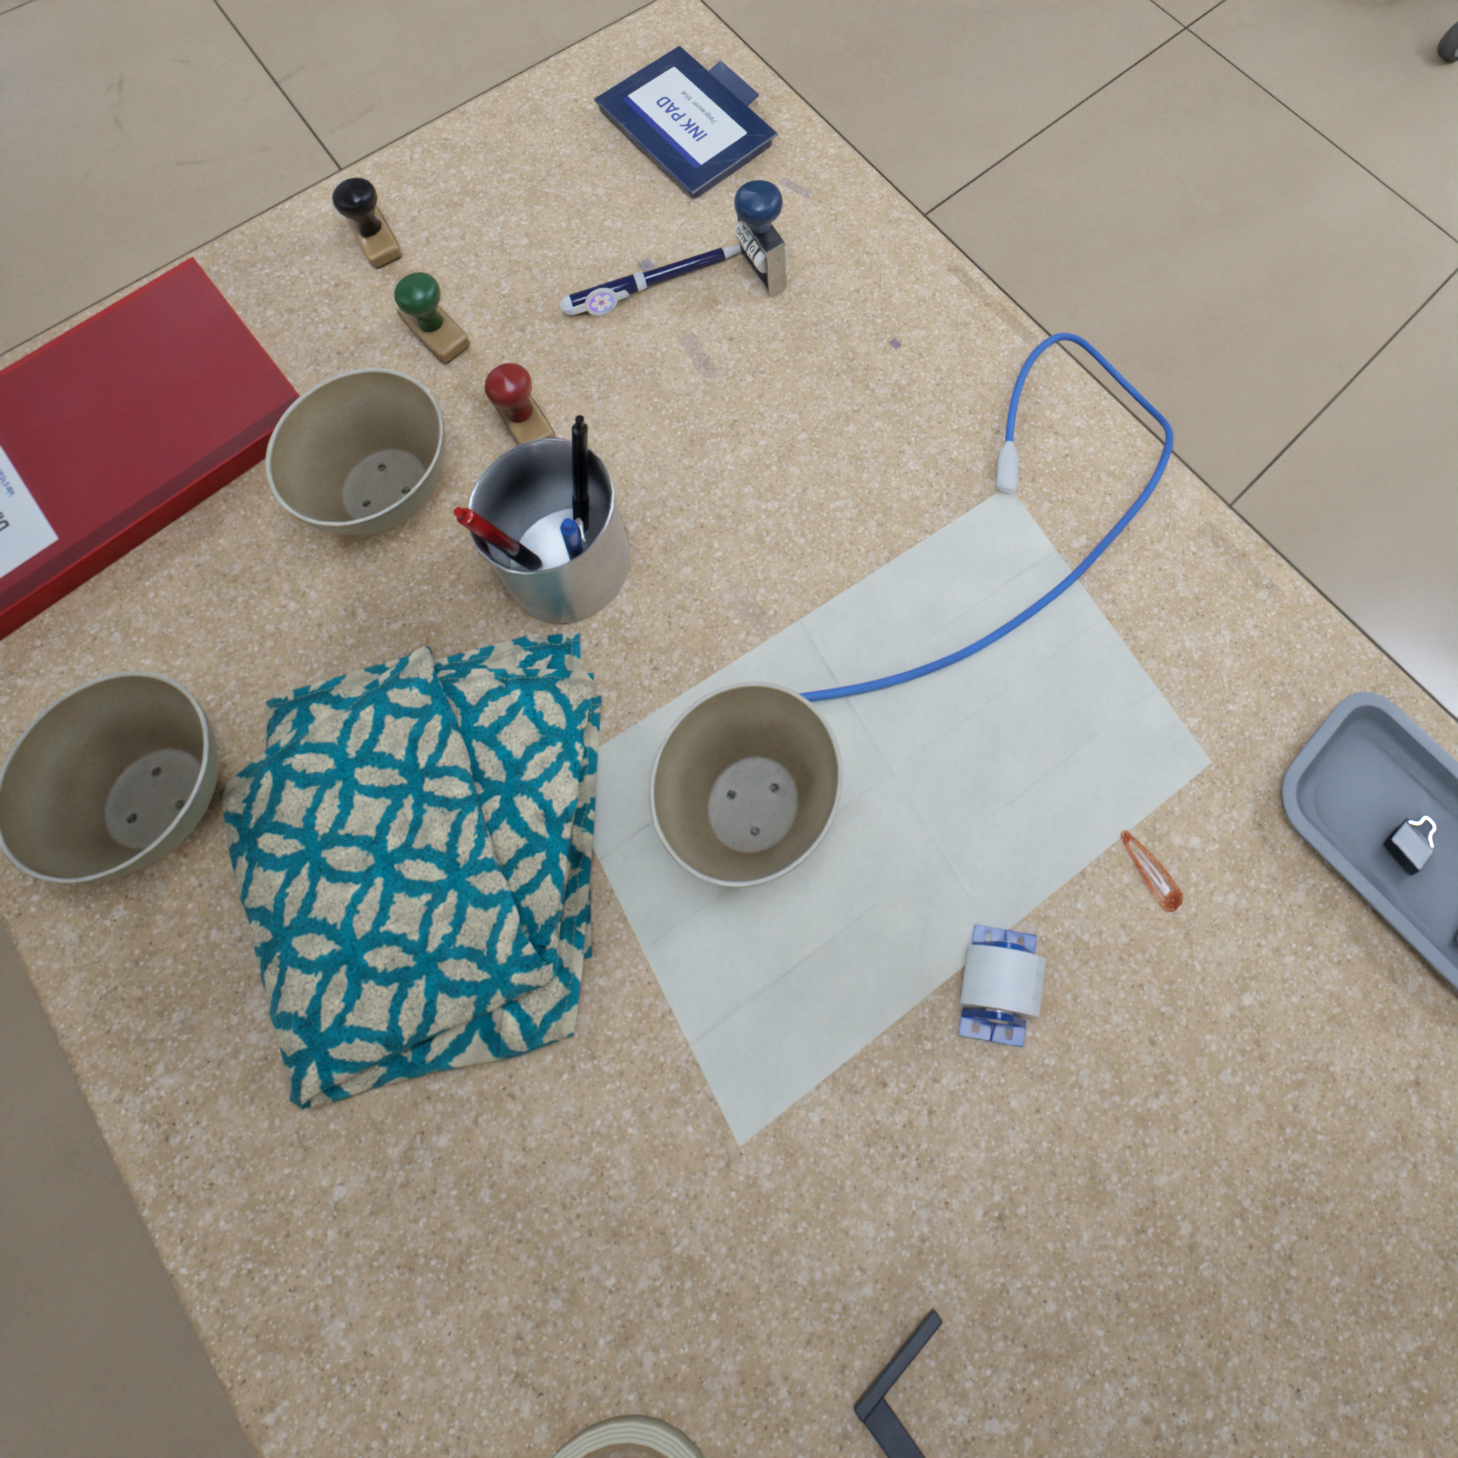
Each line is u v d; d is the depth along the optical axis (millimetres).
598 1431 537
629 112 999
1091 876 718
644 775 722
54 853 629
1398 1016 691
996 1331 588
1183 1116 651
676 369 884
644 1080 634
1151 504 864
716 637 776
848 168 1008
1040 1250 610
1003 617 804
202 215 1770
